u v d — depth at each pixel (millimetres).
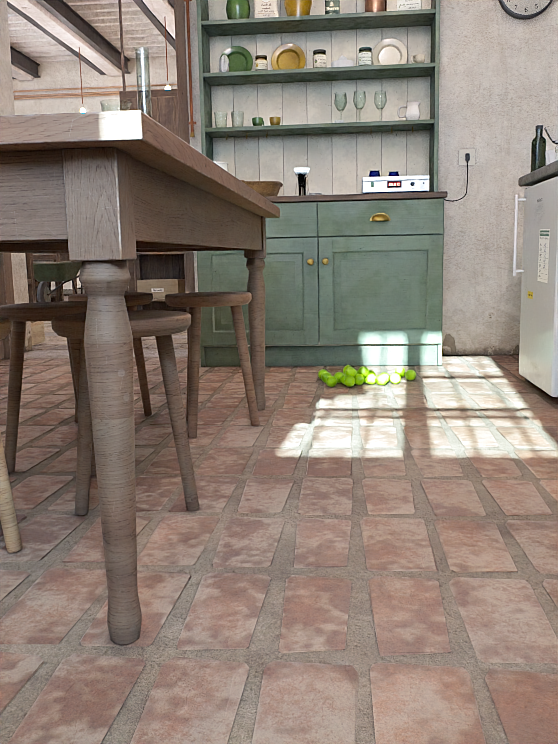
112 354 1037
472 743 876
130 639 1119
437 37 3773
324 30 4016
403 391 3156
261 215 2640
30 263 7561
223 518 1662
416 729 904
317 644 1109
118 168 996
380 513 1670
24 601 1269
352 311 3843
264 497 1792
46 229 1019
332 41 4032
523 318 3175
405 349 3879
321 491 1829
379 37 4006
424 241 3751
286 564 1405
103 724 927
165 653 1096
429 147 4073
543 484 1849
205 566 1404
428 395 3065
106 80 12913
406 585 1298
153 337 5600
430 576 1340
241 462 2108
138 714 950
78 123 935
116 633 1113
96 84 12940
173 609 1234
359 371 3338
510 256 4139
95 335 1034
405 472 1977
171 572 1375
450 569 1367
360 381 3302
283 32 4037
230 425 2589
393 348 3884
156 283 6962
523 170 4060
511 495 1769
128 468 1078
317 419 2645
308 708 951
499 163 4066
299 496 1804
